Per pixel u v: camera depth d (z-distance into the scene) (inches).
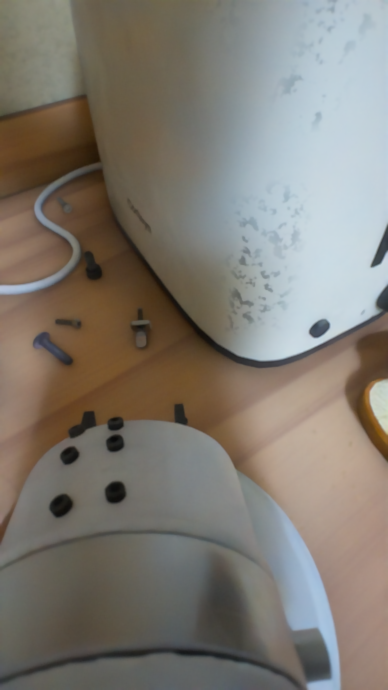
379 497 7.56
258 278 7.09
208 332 9.47
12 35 12.78
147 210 9.50
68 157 15.87
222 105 5.31
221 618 2.47
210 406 9.00
